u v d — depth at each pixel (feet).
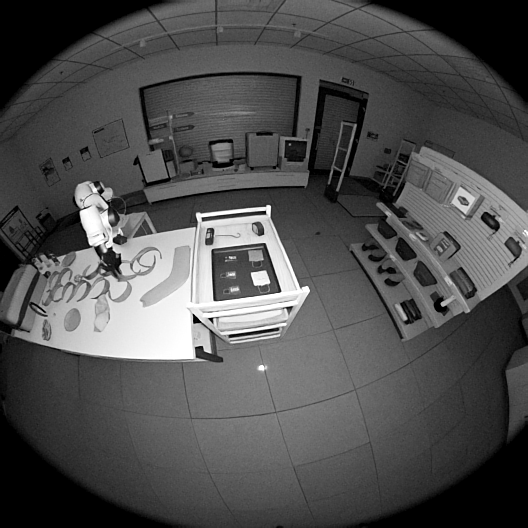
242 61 3.916
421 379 2.960
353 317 4.526
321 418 2.666
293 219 7.528
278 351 3.916
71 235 6.989
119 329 1.800
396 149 9.810
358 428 2.323
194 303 1.858
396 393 2.845
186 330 1.921
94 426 1.483
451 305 2.971
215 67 4.028
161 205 8.460
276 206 8.239
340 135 6.169
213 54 3.134
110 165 7.369
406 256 3.955
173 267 2.503
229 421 2.616
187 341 1.827
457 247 2.565
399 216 3.827
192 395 2.997
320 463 1.669
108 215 1.792
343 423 2.498
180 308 2.117
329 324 4.405
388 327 4.245
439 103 4.207
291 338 4.152
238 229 2.959
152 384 3.018
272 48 3.152
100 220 1.588
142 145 7.189
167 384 3.097
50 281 2.090
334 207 8.484
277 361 3.739
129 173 8.442
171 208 8.177
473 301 2.096
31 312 1.388
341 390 3.149
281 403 2.997
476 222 2.063
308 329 4.318
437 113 5.485
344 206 8.601
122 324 1.858
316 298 4.956
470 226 2.270
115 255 1.888
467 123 3.614
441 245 2.792
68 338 1.492
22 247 4.491
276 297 1.817
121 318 1.915
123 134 6.019
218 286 2.176
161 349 1.716
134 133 6.293
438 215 3.117
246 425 2.568
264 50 3.278
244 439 2.283
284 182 9.272
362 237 6.924
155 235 3.093
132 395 2.665
